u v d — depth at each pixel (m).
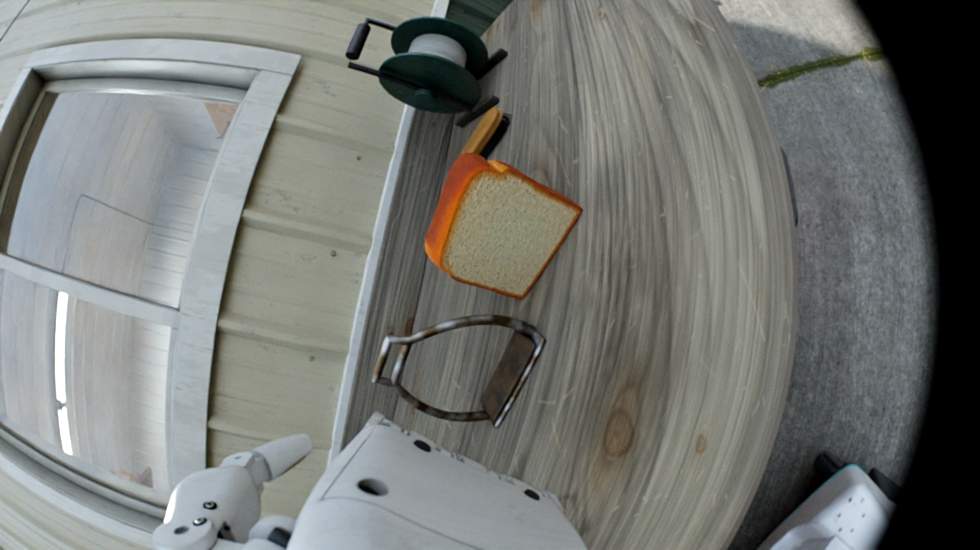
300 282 0.622
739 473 0.082
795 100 0.245
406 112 0.663
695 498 0.103
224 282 0.552
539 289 0.309
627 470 0.161
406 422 0.560
